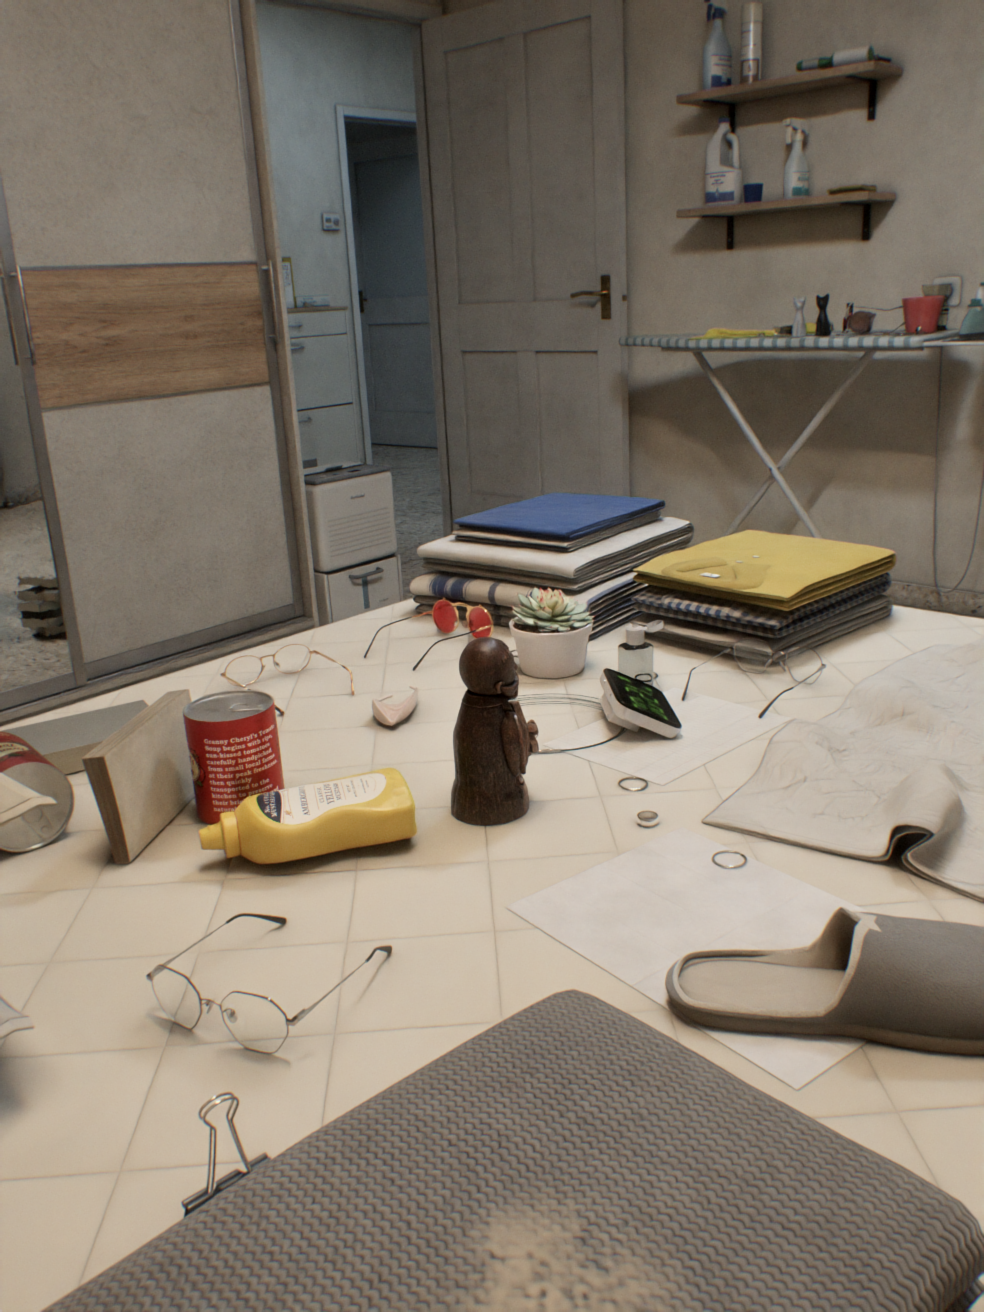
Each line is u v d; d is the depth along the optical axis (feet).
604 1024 2.121
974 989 2.395
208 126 10.119
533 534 5.540
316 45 20.666
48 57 8.993
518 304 14.195
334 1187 1.752
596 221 13.083
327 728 4.408
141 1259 1.664
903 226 11.238
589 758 3.997
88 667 10.149
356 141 25.804
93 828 3.666
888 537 12.185
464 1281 1.582
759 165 12.068
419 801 3.737
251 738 3.562
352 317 22.349
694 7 12.094
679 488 13.811
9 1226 2.089
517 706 3.603
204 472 10.700
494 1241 1.629
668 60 12.451
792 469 12.734
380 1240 1.651
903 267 11.341
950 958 2.442
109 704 4.800
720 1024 2.516
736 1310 1.516
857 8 10.994
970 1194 2.048
